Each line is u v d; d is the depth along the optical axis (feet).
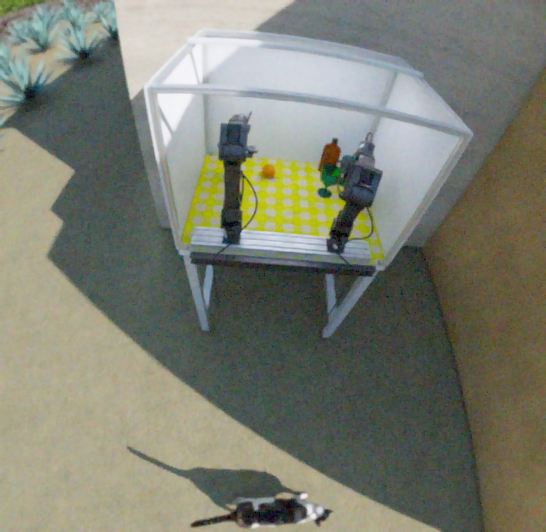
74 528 3.434
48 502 3.582
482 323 5.494
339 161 3.840
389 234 3.864
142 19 3.458
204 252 3.705
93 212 7.658
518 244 4.637
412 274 7.641
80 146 9.498
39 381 4.859
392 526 4.090
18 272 6.211
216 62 3.597
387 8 3.351
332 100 2.062
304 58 3.550
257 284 6.928
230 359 5.816
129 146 9.650
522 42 3.339
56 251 6.745
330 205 4.471
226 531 3.899
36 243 6.800
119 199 8.050
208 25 3.650
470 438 5.142
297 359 5.975
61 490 3.776
